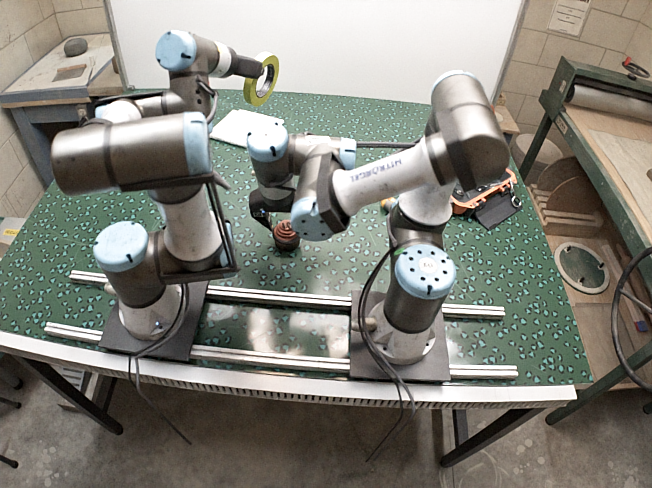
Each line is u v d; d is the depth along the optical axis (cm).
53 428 135.9
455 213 97.3
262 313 76.7
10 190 172.3
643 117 150.2
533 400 66.6
